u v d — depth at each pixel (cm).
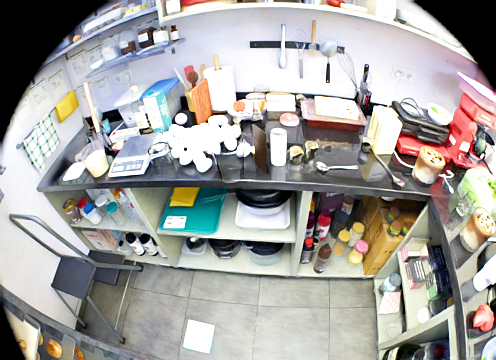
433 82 92.9
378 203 127.7
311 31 88.0
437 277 94.0
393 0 48.3
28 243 91.5
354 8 54.3
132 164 90.1
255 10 81.0
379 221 125.3
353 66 94.1
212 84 102.0
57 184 94.4
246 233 120.9
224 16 84.1
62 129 111.1
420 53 81.5
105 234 151.0
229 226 123.8
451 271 62.1
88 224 129.1
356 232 143.5
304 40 92.8
